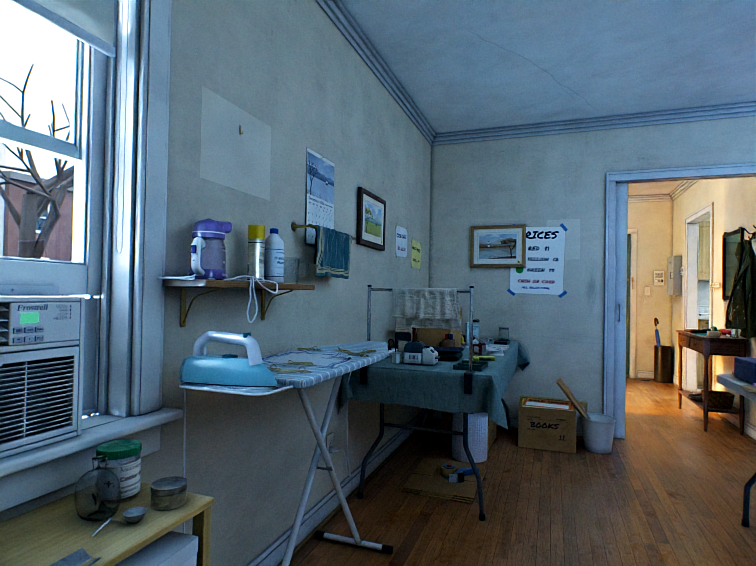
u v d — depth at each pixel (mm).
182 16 1406
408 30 2565
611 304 3729
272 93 1859
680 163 3596
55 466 1044
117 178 1241
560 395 3858
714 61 2838
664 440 3735
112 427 1140
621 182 3784
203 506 1031
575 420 3390
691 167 3554
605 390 3727
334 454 2437
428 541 2144
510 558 2018
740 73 2982
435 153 4255
